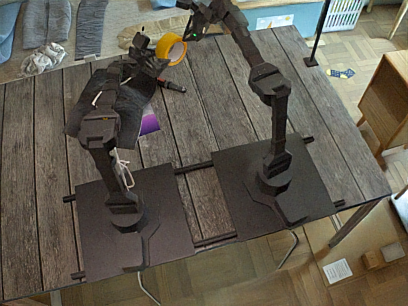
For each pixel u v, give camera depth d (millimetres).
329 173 1373
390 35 2888
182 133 1434
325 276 1911
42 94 1512
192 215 1264
